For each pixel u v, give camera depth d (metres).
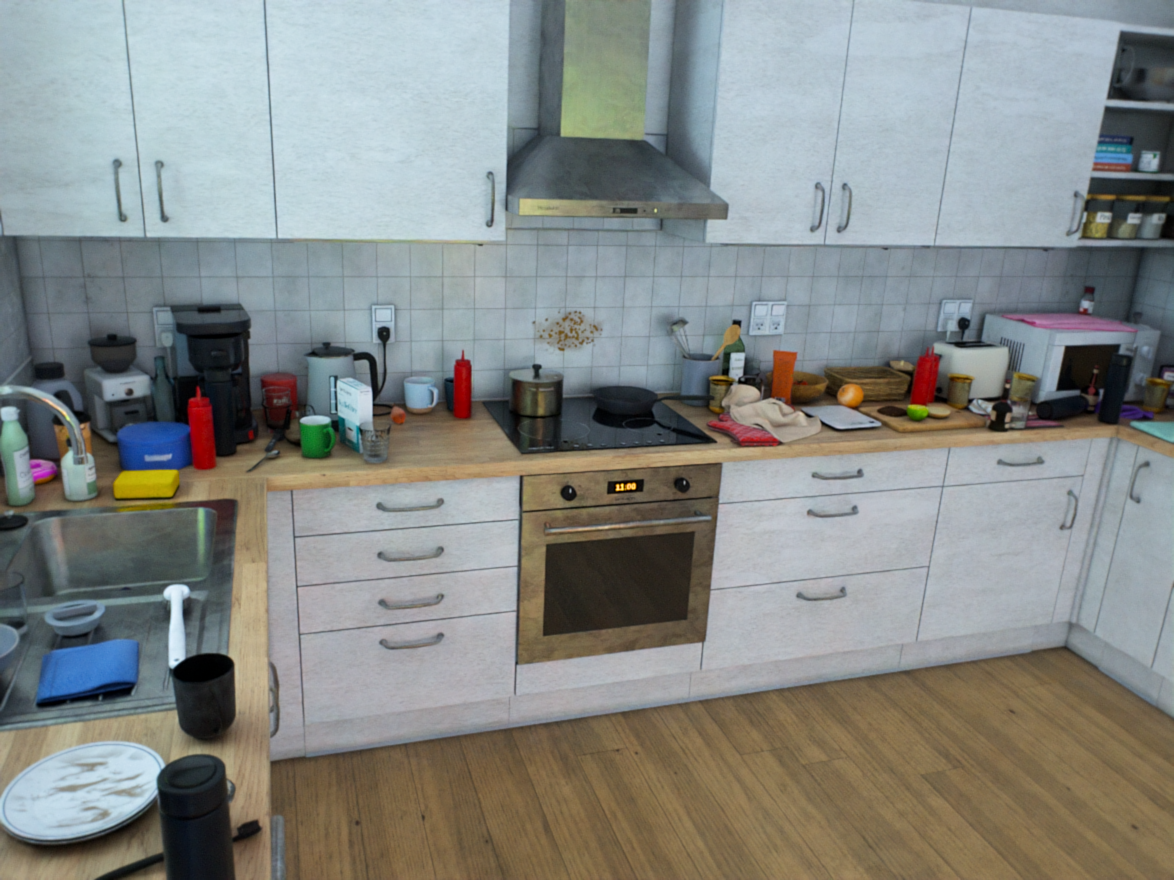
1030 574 3.309
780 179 2.819
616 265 3.111
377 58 2.390
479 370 3.082
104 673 1.476
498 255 2.984
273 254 2.784
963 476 3.082
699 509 2.792
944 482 3.067
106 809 1.198
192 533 2.162
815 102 2.777
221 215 2.393
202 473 2.365
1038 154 3.061
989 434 3.012
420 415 2.920
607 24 2.627
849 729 3.002
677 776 2.743
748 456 2.767
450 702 2.766
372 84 2.405
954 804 2.680
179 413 2.830
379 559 2.561
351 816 2.525
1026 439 3.064
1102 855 2.512
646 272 3.150
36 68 2.182
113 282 2.680
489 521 2.632
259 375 2.878
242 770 1.297
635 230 3.093
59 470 2.341
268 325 2.841
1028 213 3.119
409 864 2.371
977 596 3.265
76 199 2.287
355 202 2.480
